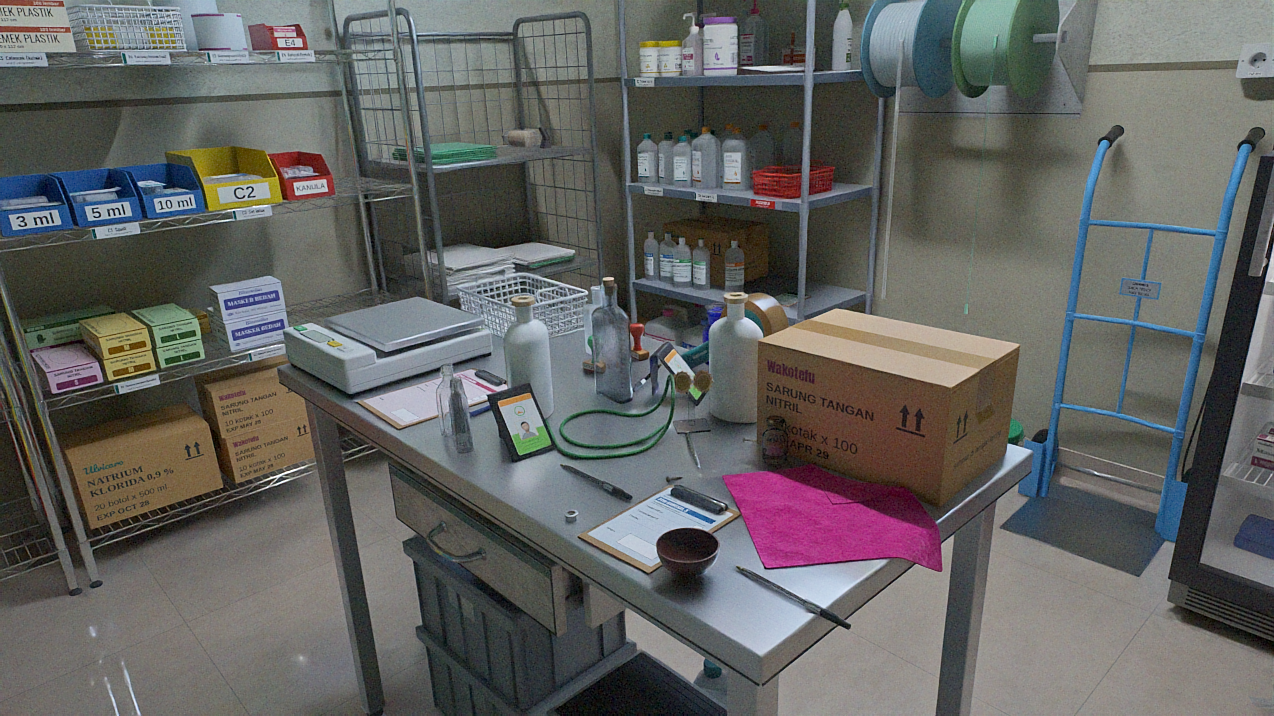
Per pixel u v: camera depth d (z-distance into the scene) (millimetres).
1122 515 2543
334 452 1651
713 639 817
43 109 2466
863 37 2554
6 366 2148
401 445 1257
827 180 2978
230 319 2537
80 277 2623
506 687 1604
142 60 2194
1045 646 2028
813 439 1124
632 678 1396
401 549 2538
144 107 2636
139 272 2730
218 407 2582
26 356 2171
